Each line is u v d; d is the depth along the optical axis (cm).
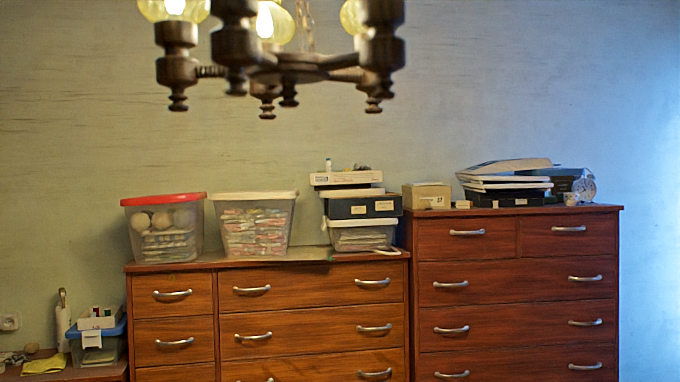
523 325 242.2
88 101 248.7
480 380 241.4
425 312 237.4
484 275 239.2
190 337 224.5
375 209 230.9
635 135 296.1
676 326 305.9
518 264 240.6
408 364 241.0
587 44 288.9
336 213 229.7
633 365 302.5
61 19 245.2
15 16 241.9
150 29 251.7
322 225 248.3
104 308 234.8
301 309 231.7
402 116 273.8
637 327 301.8
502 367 242.1
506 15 280.6
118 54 249.9
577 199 244.1
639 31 293.7
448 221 236.4
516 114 284.0
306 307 232.3
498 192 241.9
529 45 283.4
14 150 244.4
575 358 245.4
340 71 128.4
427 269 236.5
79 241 250.8
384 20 103.9
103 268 253.1
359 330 234.9
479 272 238.9
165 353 223.2
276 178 264.6
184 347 224.4
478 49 278.9
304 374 233.4
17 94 243.5
